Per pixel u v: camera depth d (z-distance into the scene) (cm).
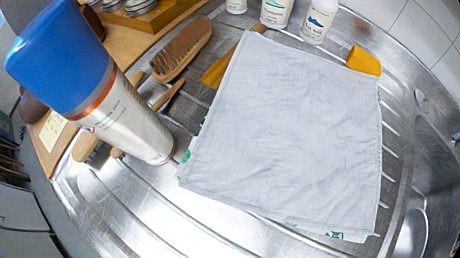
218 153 20.4
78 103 6.9
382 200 16.9
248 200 18.2
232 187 18.8
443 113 20.9
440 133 19.6
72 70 5.6
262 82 24.5
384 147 20.1
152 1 27.6
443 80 17.2
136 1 26.9
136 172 19.9
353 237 15.4
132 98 10.9
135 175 19.5
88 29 6.0
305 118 22.0
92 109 7.8
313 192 18.1
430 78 20.1
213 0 34.6
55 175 18.4
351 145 20.2
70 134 21.7
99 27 28.0
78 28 5.2
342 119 21.8
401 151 19.7
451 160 18.3
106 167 20.1
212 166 19.9
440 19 9.7
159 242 16.3
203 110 23.3
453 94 15.8
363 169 18.8
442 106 20.3
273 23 28.9
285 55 27.0
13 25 37.1
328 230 16.2
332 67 25.9
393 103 23.5
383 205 16.5
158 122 15.9
